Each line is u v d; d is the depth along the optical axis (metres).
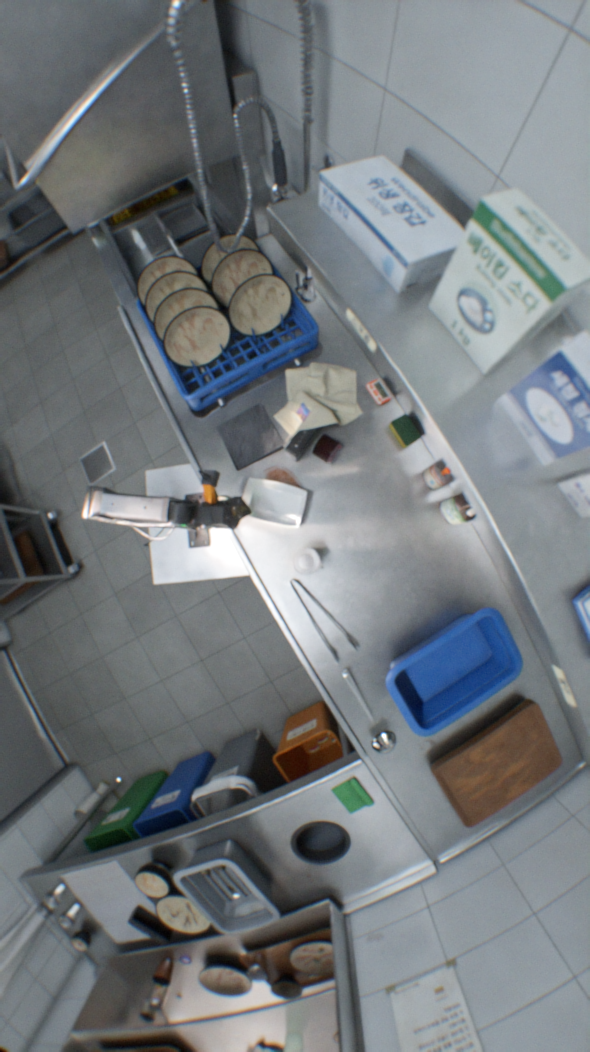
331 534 1.040
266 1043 0.514
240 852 0.896
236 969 0.779
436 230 0.382
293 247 0.470
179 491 1.135
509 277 0.289
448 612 1.014
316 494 1.052
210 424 1.077
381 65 0.349
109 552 1.886
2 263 1.903
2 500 1.920
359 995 0.560
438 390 0.420
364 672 0.995
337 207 0.421
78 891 0.878
